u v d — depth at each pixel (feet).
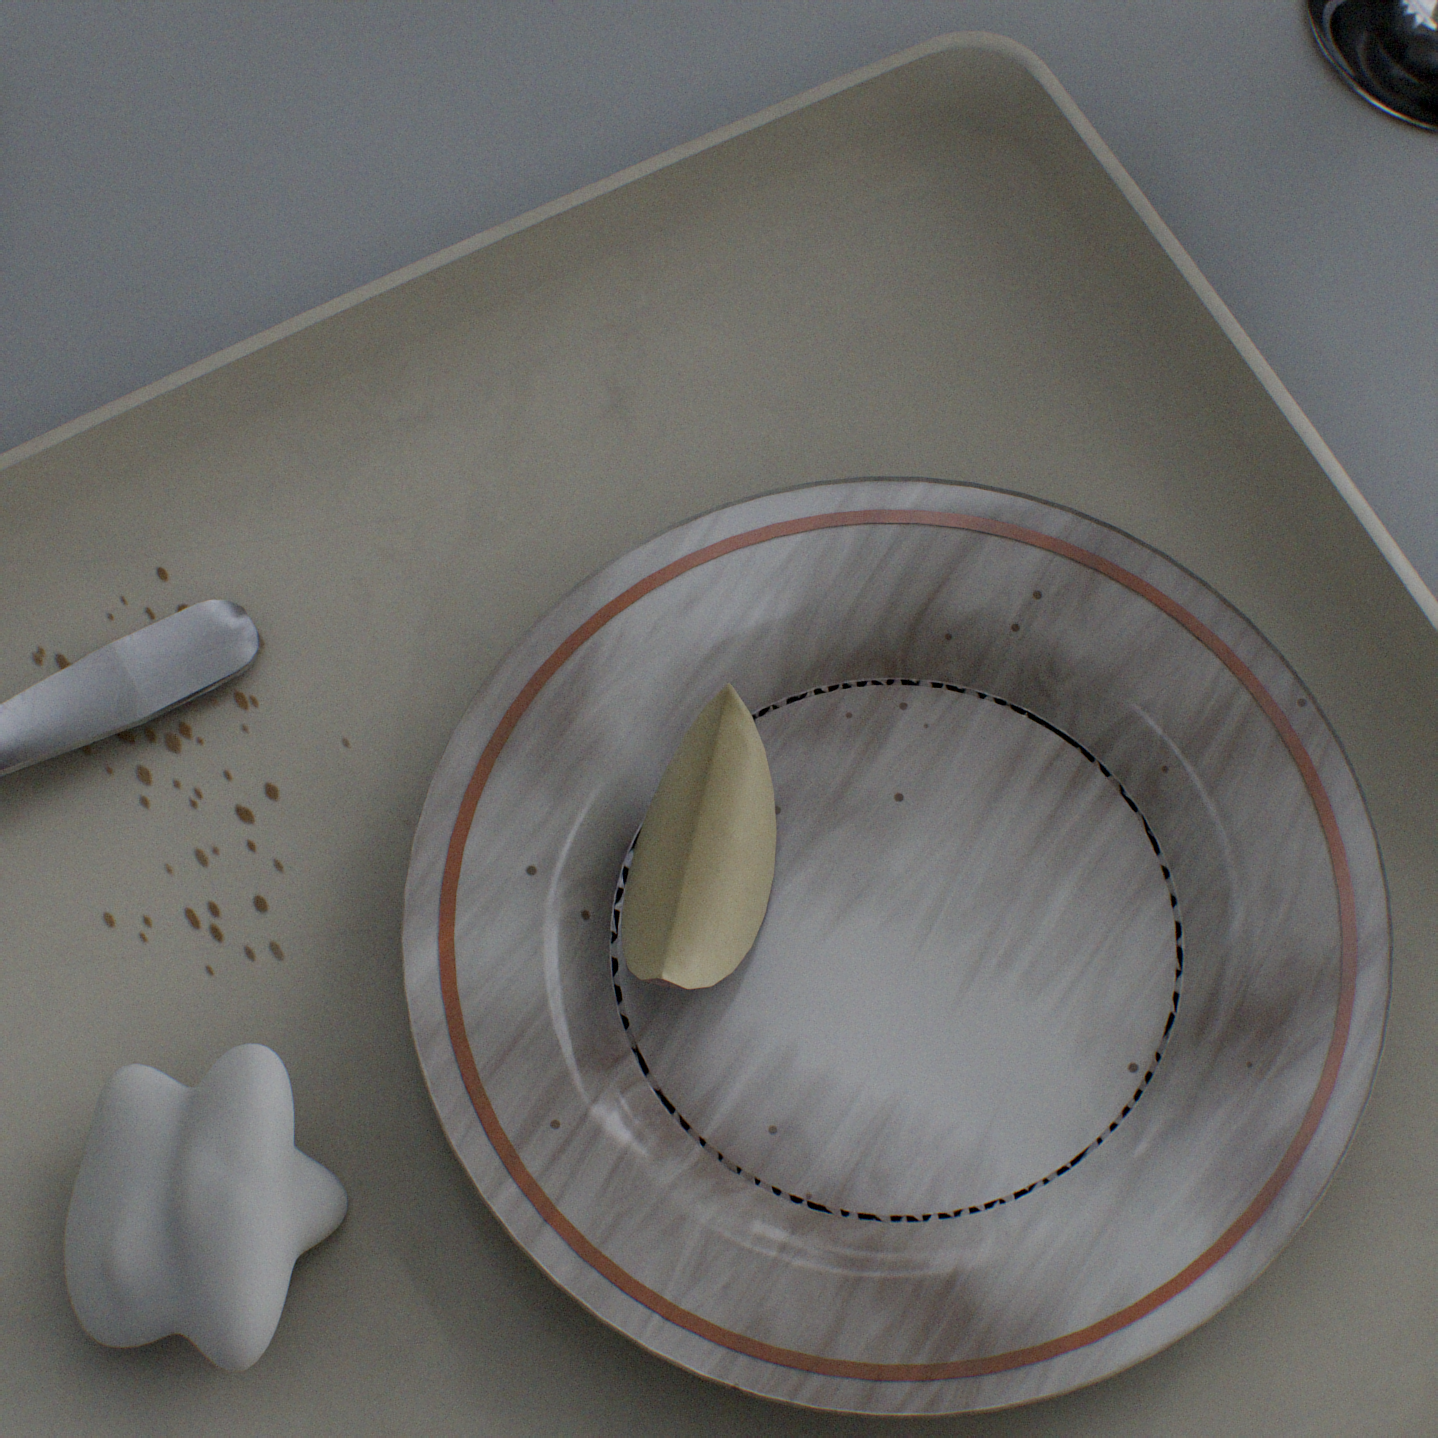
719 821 1.637
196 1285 1.524
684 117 2.001
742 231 1.935
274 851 1.739
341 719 1.780
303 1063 1.676
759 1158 1.623
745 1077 1.646
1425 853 1.725
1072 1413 1.571
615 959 1.681
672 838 1.646
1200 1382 1.577
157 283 1.944
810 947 1.683
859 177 1.953
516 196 1.971
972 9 2.044
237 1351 1.514
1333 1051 1.600
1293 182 1.968
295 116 2.009
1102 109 1.999
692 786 1.647
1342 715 1.769
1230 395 1.833
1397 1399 1.559
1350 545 1.771
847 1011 1.664
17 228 1.970
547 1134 1.593
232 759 1.769
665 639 1.738
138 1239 1.540
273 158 1.992
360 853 1.738
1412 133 1.988
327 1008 1.692
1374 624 1.765
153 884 1.730
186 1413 1.578
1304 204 1.959
